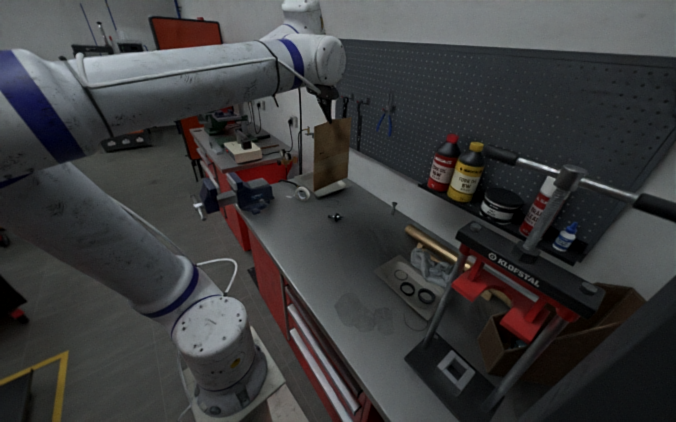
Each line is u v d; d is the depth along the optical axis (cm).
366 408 85.9
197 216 267.1
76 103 29.7
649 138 60.0
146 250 55.5
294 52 50.2
